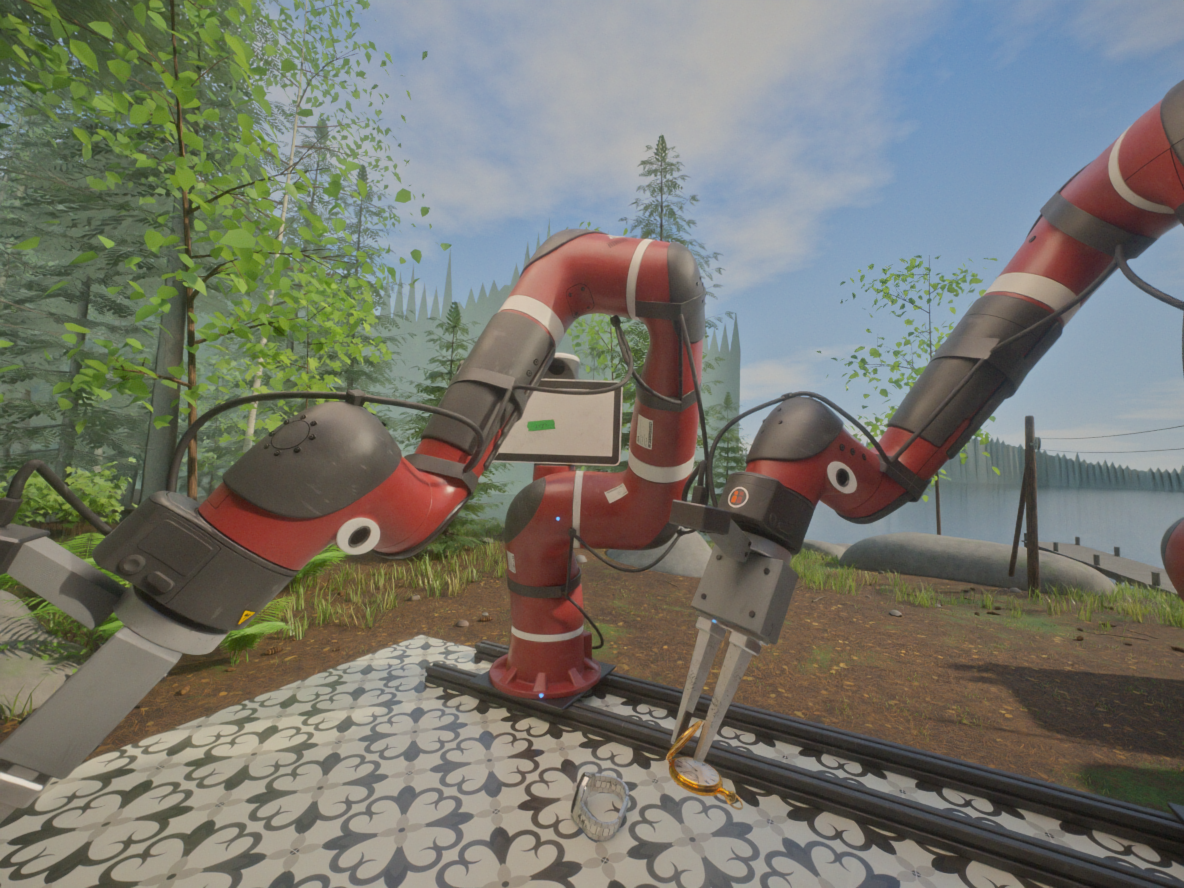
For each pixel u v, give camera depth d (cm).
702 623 50.7
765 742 77.3
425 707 84.7
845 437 54.6
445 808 60.4
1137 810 60.9
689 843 56.1
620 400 92.2
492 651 104.3
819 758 73.6
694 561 550.2
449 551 578.5
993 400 55.2
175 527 32.7
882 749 71.5
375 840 55.1
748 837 57.3
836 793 61.7
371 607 373.4
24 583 30.3
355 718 80.5
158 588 31.6
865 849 56.3
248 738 74.1
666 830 57.9
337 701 85.9
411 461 51.5
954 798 65.9
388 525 43.2
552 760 70.7
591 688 93.2
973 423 55.7
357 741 74.0
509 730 78.2
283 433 36.3
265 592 35.4
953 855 56.0
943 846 56.6
